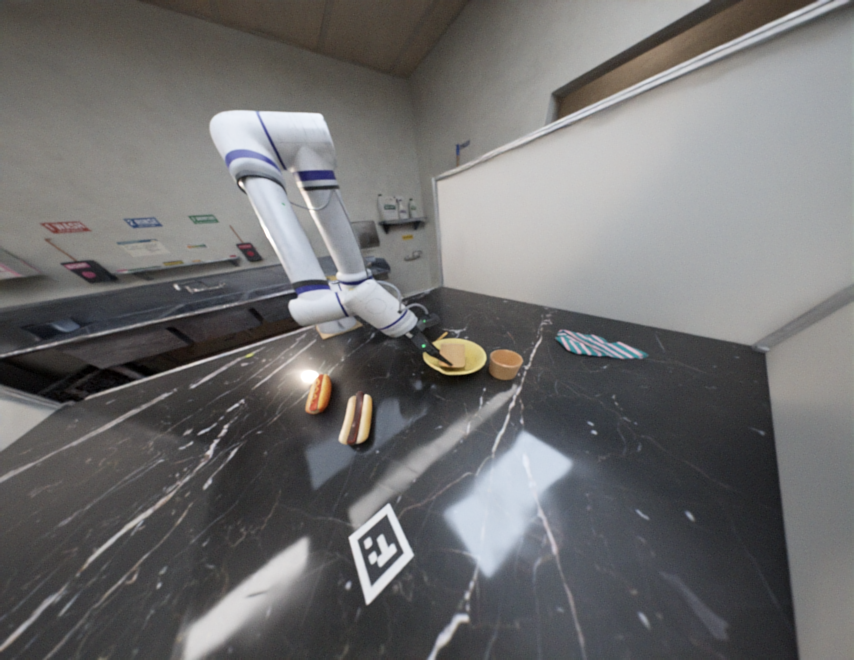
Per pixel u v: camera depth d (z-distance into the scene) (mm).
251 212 1523
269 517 307
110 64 975
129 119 1072
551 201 678
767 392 394
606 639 188
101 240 1216
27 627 237
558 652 185
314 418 474
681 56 1263
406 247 2458
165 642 216
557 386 472
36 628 236
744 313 498
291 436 436
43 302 1200
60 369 1391
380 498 312
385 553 257
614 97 466
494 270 1012
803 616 183
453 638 198
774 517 245
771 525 239
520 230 808
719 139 407
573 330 687
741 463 297
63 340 1009
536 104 1132
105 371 1326
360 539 272
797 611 188
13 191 1000
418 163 2015
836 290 399
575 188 614
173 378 721
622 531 249
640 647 183
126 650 215
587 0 848
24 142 957
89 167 1078
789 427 314
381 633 205
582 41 909
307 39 1218
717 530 241
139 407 592
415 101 1692
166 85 1081
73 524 331
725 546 229
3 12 812
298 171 486
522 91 1149
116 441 483
